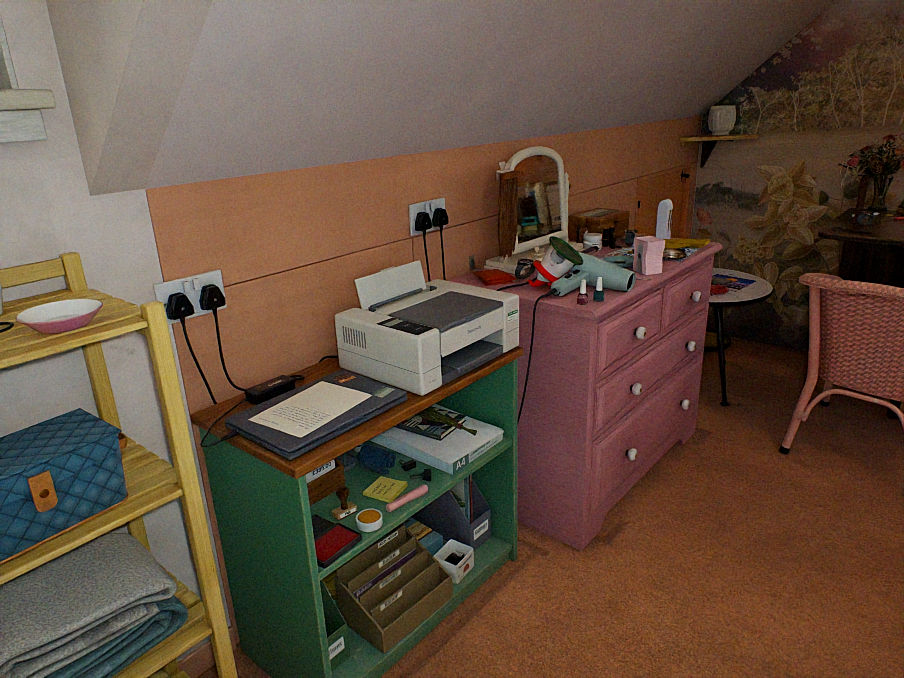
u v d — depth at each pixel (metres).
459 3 1.323
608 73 2.120
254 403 1.453
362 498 1.570
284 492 1.274
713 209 3.480
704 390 2.997
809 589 1.806
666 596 1.800
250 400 1.461
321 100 1.350
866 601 1.758
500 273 1.991
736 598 1.784
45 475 0.933
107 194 1.226
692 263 2.166
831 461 2.406
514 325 1.683
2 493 0.896
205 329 1.439
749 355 3.362
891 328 2.137
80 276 1.172
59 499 0.971
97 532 0.996
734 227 3.438
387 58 1.350
